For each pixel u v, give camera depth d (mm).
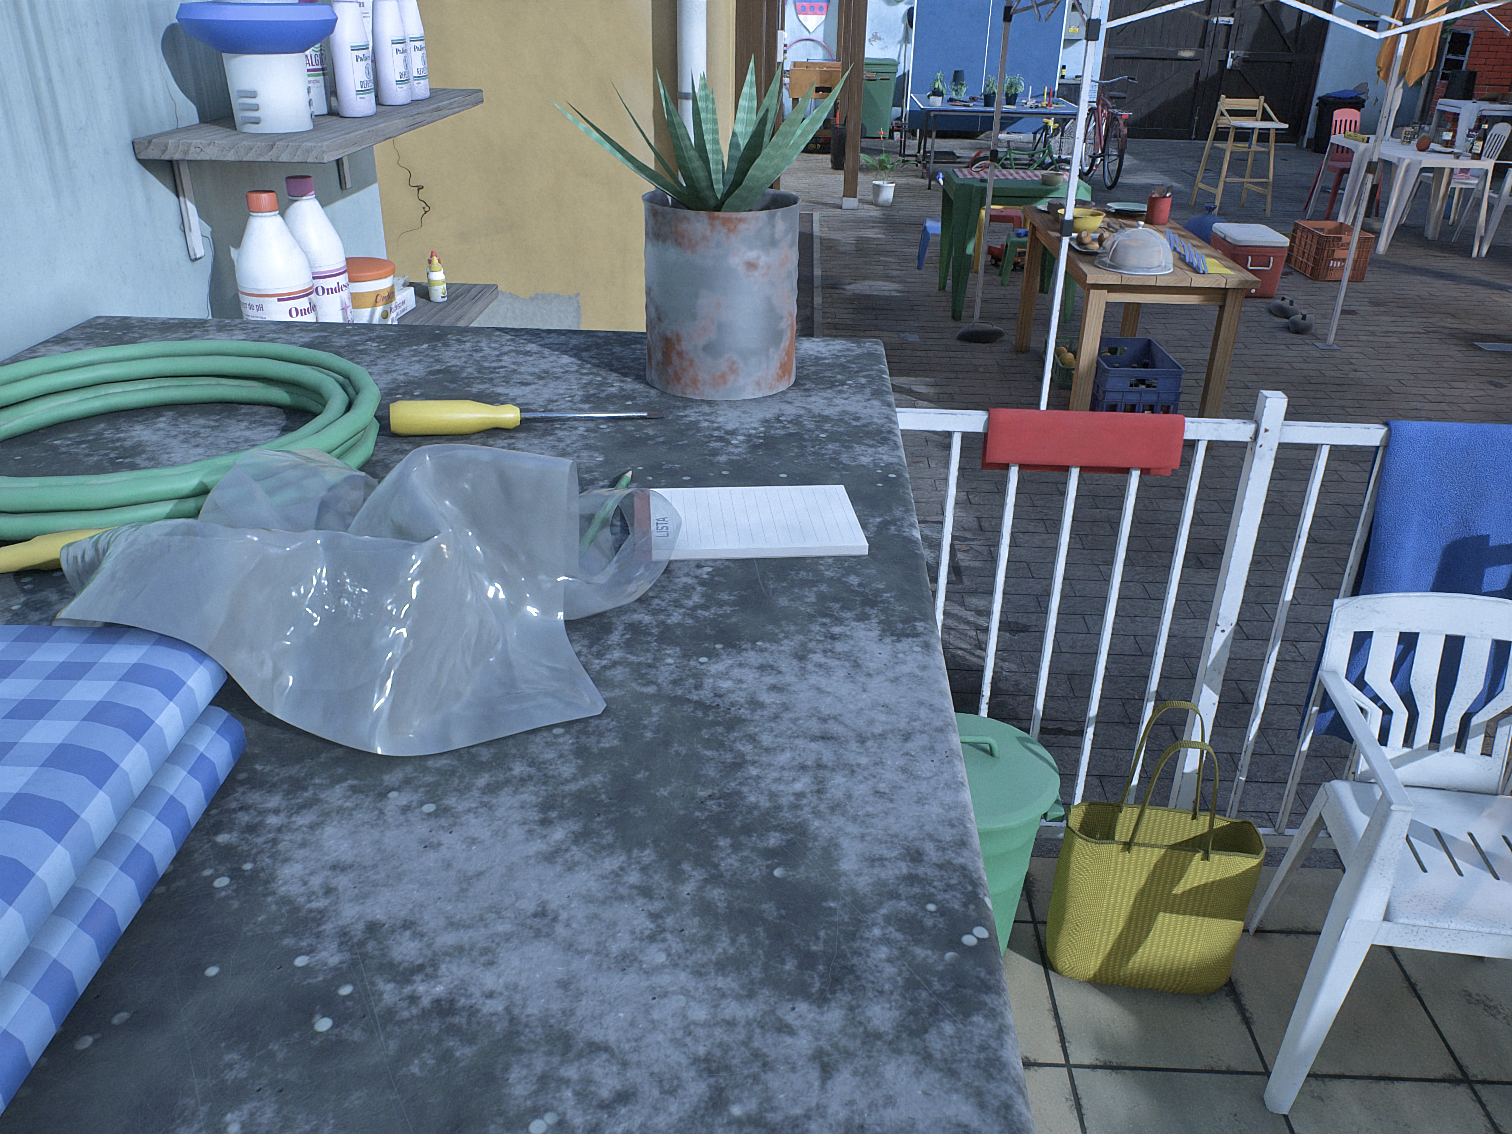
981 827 2113
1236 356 6381
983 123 12181
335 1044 406
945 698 612
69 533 712
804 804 530
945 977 440
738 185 983
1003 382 5869
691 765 555
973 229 6708
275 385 977
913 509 834
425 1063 400
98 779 423
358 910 464
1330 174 12820
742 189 978
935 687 620
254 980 431
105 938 420
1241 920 2239
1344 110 10379
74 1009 417
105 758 431
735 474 878
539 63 3084
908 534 790
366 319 1647
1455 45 13424
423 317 1853
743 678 624
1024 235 7727
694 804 529
